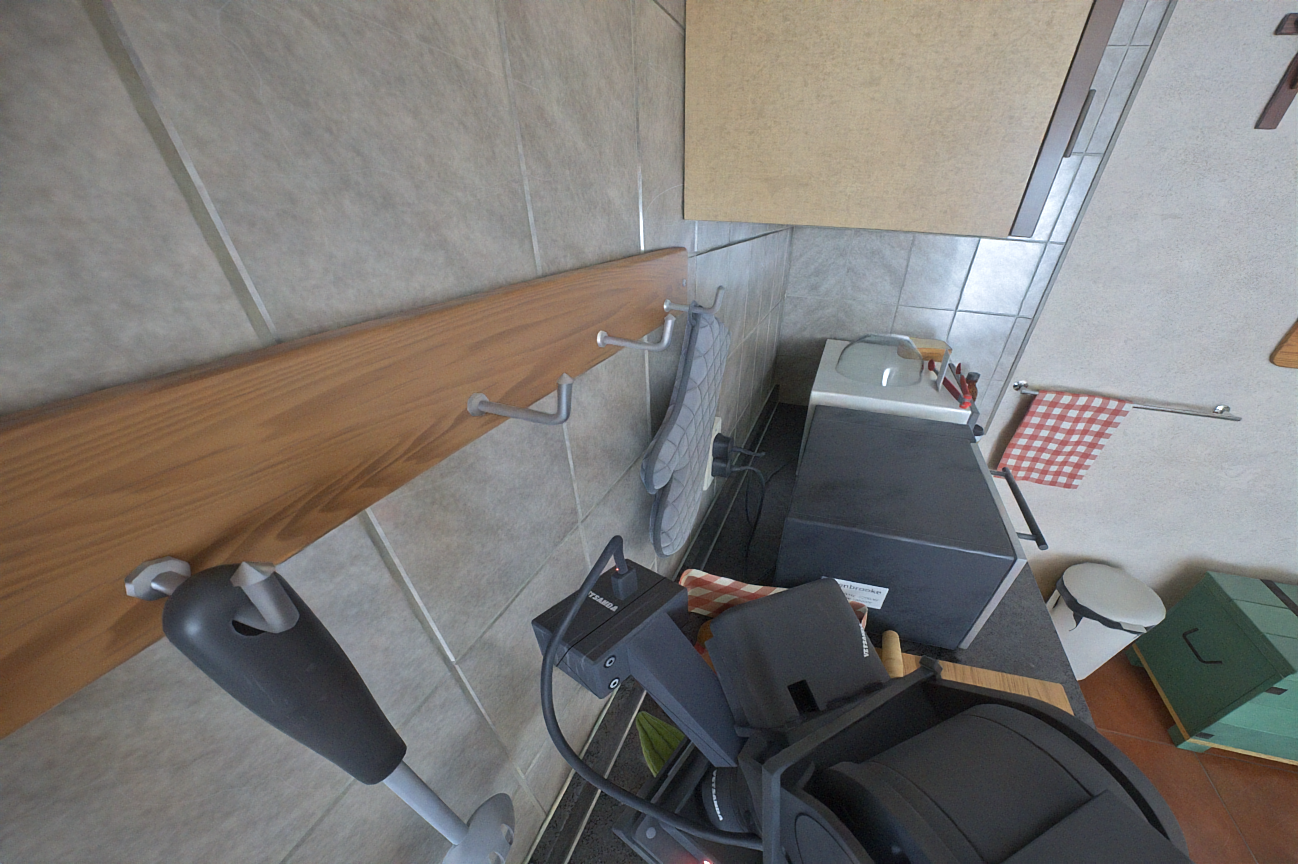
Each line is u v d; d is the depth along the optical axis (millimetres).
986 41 322
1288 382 1096
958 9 316
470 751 293
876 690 167
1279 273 983
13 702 93
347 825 207
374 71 152
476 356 208
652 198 380
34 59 88
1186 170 931
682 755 255
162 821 137
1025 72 326
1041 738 116
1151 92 879
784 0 337
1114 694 1488
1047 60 319
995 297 1171
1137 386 1198
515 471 282
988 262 1130
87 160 98
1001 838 95
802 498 648
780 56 358
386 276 175
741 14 349
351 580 188
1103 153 954
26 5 86
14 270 92
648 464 394
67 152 95
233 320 132
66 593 98
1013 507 1507
